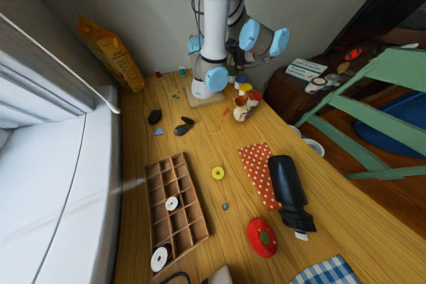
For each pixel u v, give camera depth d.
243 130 0.503
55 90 0.343
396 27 1.123
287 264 0.303
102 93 0.458
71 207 0.270
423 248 0.337
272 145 0.465
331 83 0.884
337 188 0.388
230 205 0.357
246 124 0.521
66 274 0.226
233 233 0.325
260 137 0.484
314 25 0.942
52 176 0.304
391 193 1.086
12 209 0.286
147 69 0.707
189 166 0.420
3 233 0.269
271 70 1.102
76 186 0.290
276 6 0.738
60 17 0.517
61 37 0.481
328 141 1.326
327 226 0.340
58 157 0.327
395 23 1.063
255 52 0.403
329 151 1.264
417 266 0.322
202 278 0.289
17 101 0.342
